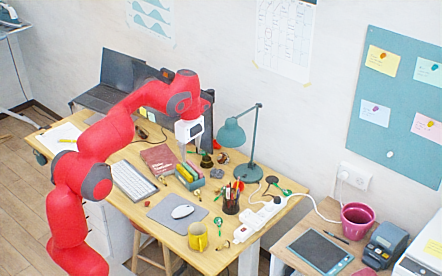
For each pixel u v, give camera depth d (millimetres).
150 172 2546
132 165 2569
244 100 2538
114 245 2818
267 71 2339
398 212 2199
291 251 2137
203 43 2549
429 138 1912
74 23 3314
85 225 1585
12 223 3272
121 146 1555
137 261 3029
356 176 2221
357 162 2225
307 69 2172
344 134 2201
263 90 2414
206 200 2386
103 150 1505
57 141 2733
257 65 2362
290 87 2288
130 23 2891
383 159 2106
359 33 1922
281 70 2276
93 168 1476
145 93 1724
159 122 2569
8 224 3265
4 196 3473
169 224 2257
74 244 1573
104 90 2893
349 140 2182
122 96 2842
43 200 3444
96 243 2895
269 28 2208
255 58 2351
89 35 3256
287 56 2213
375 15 1843
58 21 3445
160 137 2782
